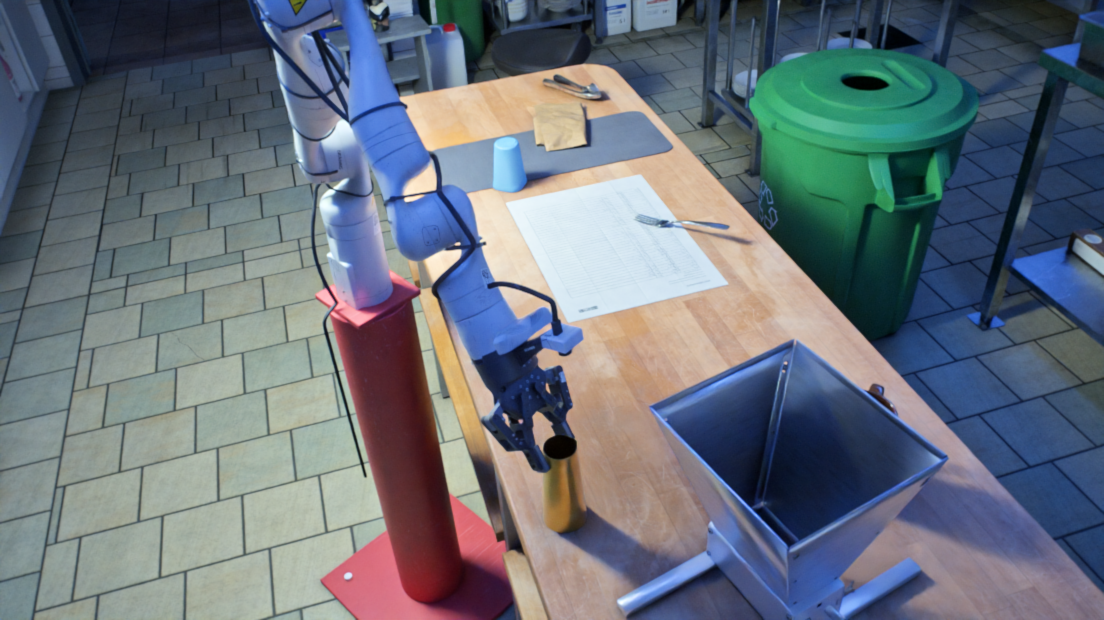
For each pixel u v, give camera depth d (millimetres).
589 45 3350
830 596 1019
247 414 2671
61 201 3761
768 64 3296
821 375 1027
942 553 1135
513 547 1734
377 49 1072
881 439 965
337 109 1114
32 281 3302
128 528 2358
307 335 2950
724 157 3700
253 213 3585
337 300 1605
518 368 1100
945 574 1111
